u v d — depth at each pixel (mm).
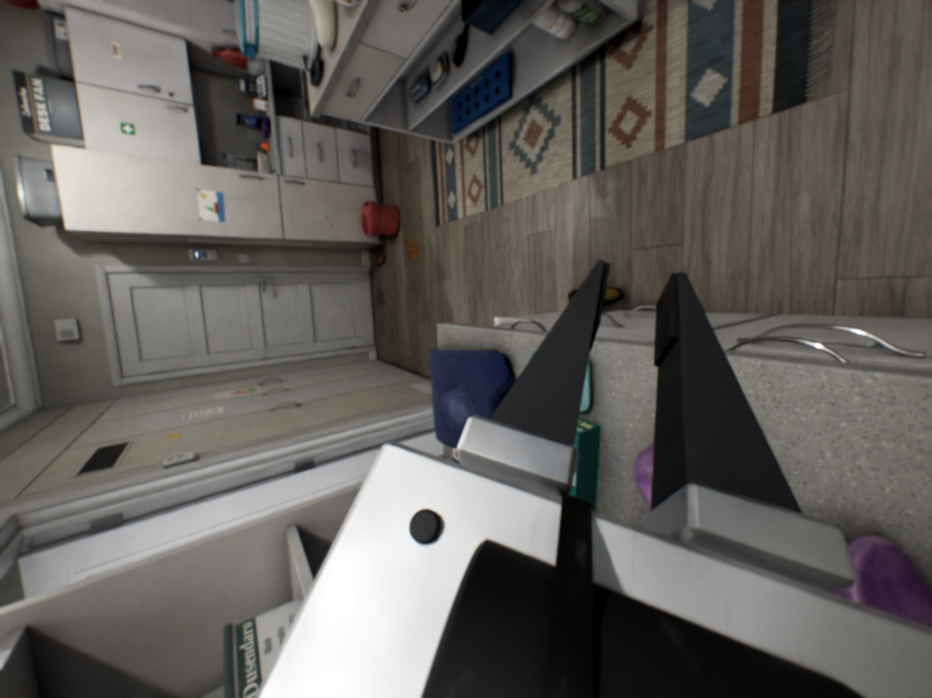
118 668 601
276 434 1918
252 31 1391
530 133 1785
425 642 60
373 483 76
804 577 72
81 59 2336
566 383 106
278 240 2973
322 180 3065
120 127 2456
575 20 1372
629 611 53
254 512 1653
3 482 1534
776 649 55
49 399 2616
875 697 51
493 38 1360
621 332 759
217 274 3123
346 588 65
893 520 301
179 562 637
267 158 3042
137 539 1427
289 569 742
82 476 1555
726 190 1135
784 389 352
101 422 2249
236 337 3242
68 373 2661
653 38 1268
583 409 540
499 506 71
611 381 511
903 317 865
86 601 574
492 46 1368
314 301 3594
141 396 2824
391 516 72
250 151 3194
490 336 735
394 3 1113
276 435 1906
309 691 57
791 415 349
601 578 63
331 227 3124
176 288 2986
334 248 3635
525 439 91
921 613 265
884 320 767
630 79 1349
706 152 1171
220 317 3166
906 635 55
